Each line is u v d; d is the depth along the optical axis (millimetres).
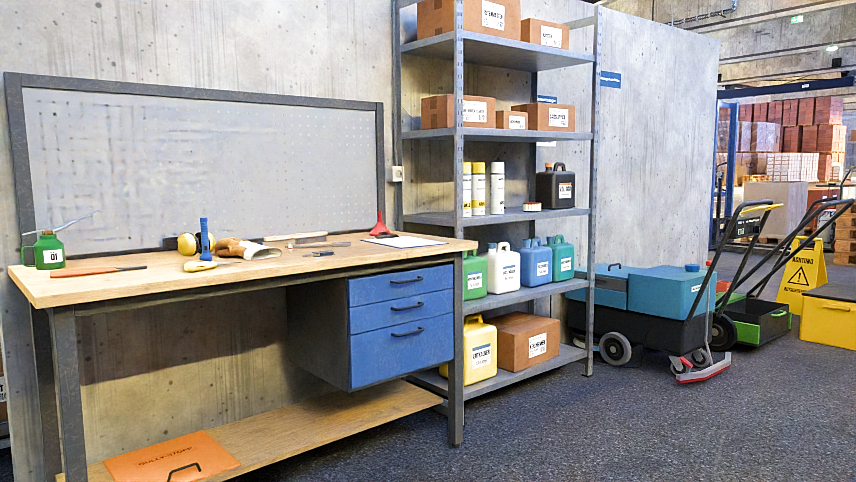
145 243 2104
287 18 2424
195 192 2200
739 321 3664
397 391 2596
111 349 2112
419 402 2472
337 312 2114
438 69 2967
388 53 2762
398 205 2855
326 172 2550
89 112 1957
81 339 2048
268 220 2397
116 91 1995
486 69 3184
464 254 2774
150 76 2111
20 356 1940
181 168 2160
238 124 2281
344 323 2083
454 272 2356
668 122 4469
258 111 2328
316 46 2520
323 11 2526
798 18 21677
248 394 2465
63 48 1938
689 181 4768
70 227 1952
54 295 1430
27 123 1853
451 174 3090
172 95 2110
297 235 2304
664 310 3219
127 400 2162
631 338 3418
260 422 2298
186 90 2139
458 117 2466
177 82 2171
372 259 2027
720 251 2957
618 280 3445
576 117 3734
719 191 8087
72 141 1933
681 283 3134
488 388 2761
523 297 2865
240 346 2422
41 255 1776
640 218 4341
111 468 1945
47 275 1694
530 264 3013
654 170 4404
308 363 2323
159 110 2094
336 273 1996
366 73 2694
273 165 2389
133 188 2063
